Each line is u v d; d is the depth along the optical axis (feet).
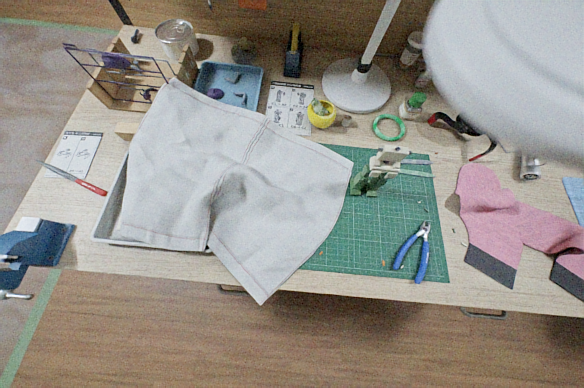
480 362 3.108
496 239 1.330
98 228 1.185
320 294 3.319
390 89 1.691
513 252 1.307
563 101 0.282
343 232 1.302
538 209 1.422
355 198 1.386
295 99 1.656
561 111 0.282
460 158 1.547
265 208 1.277
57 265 1.161
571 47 0.306
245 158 1.419
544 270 1.290
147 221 1.142
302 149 1.478
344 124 1.566
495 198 1.303
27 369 2.813
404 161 1.494
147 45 1.788
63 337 2.955
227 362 2.952
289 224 1.281
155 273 1.172
